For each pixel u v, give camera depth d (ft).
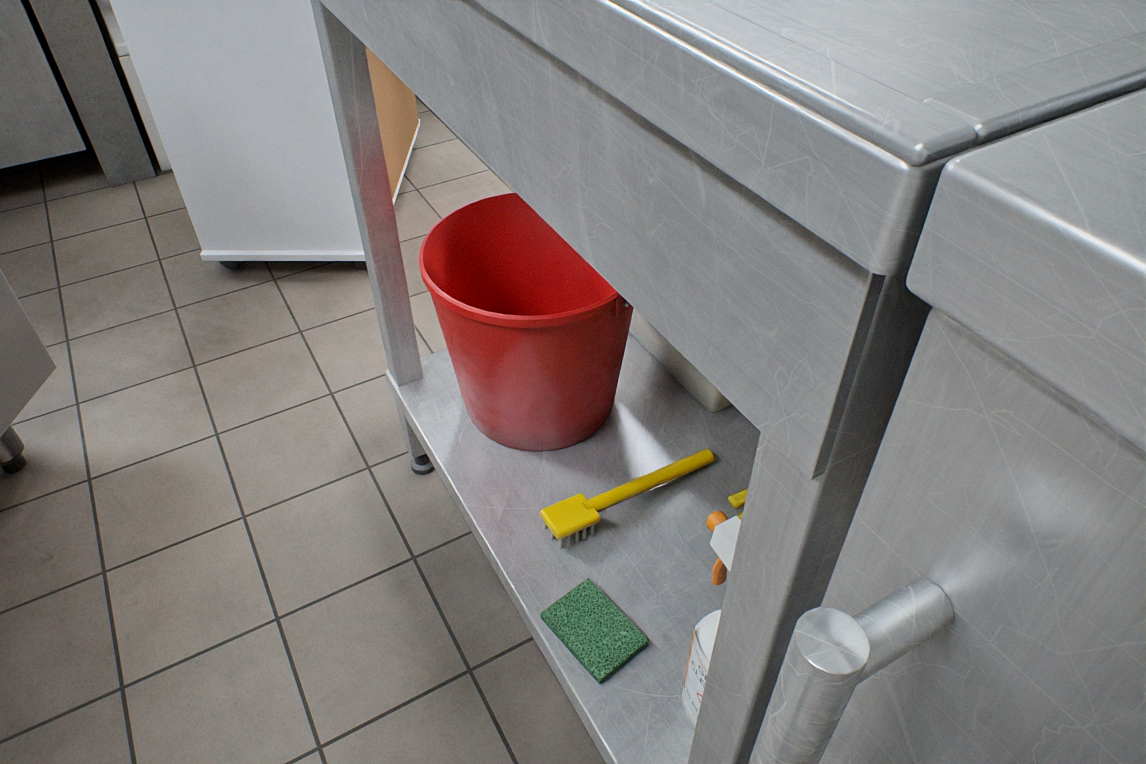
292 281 5.573
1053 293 0.593
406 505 4.113
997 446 0.727
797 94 0.755
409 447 4.113
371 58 5.354
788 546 1.222
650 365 3.899
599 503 3.139
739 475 3.379
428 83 1.886
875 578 0.951
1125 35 0.877
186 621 3.640
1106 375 0.578
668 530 3.175
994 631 0.808
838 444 1.047
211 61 4.619
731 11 0.949
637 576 3.021
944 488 0.803
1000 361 0.695
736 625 1.471
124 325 5.234
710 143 0.897
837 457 1.068
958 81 0.793
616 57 1.007
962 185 0.631
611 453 3.480
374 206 3.188
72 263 5.768
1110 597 0.675
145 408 4.662
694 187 1.078
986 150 0.645
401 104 6.250
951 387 0.751
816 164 0.763
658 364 3.903
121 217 6.224
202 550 3.925
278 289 5.506
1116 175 0.612
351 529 4.007
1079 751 0.761
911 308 0.932
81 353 5.032
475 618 3.632
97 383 4.826
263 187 5.154
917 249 0.694
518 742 3.219
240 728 3.277
